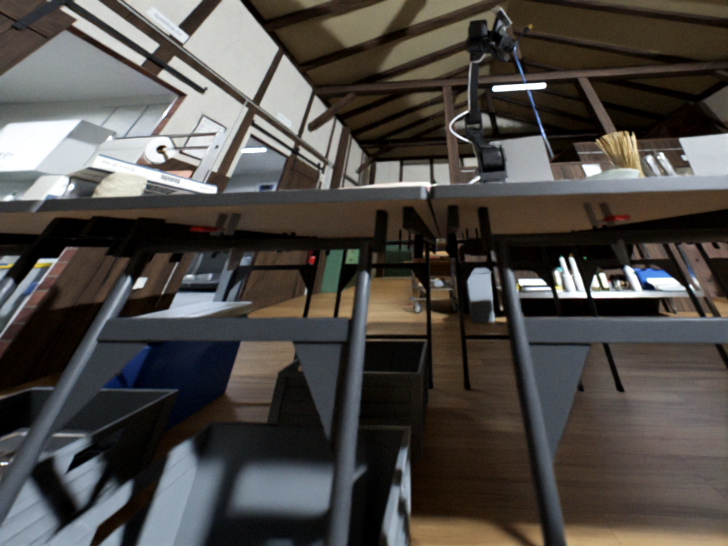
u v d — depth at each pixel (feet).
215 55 8.650
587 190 1.264
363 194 1.352
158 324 1.401
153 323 1.406
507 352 5.342
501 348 5.564
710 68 14.053
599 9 15.025
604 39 16.870
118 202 1.449
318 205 1.423
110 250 3.285
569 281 7.772
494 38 2.354
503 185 1.316
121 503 1.532
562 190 1.275
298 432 2.059
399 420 2.761
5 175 7.919
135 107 10.198
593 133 22.206
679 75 14.511
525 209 1.707
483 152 2.425
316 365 1.258
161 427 2.504
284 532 1.786
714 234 1.416
